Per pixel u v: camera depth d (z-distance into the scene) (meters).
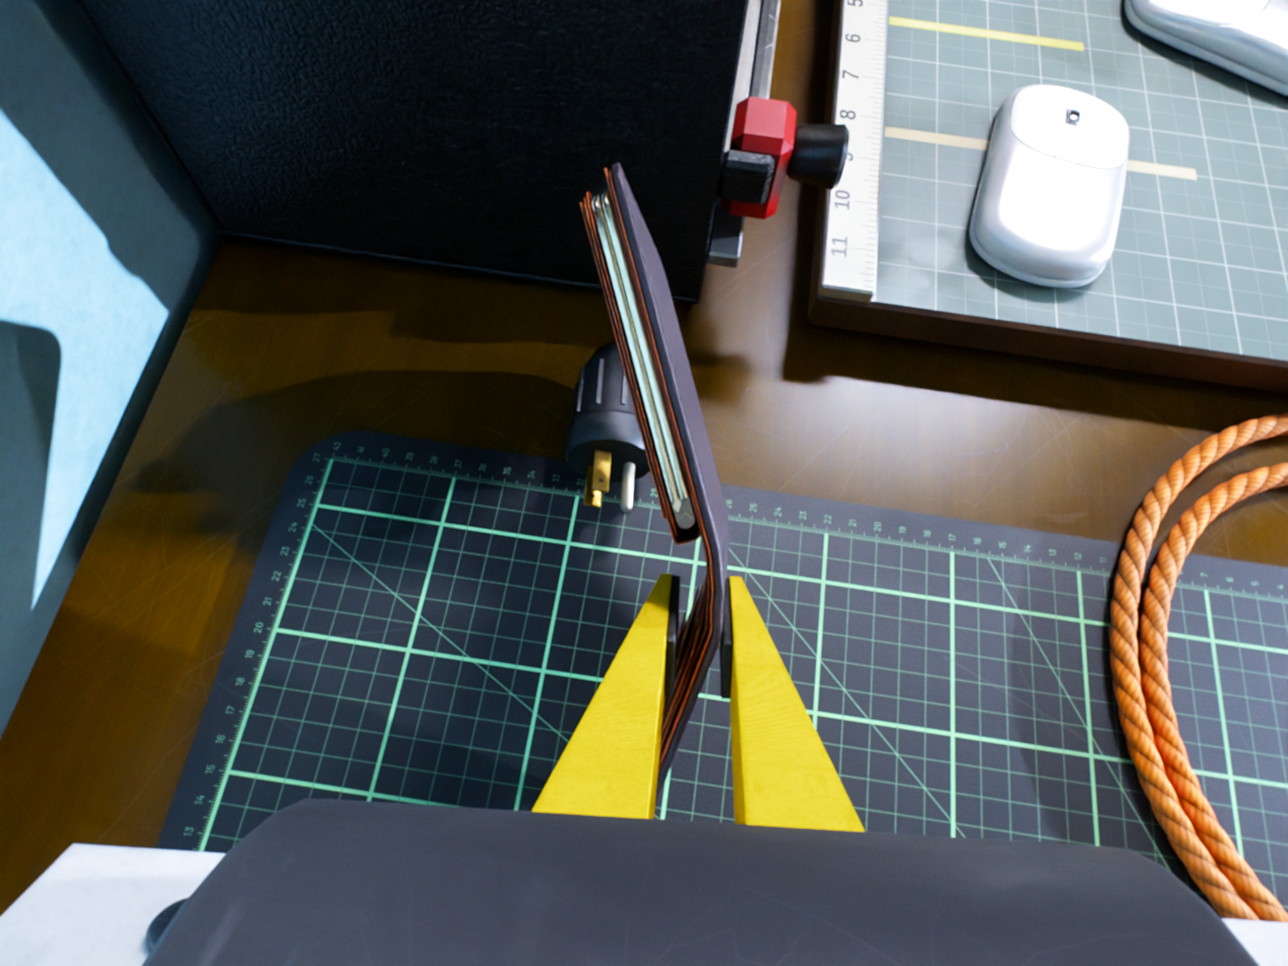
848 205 0.361
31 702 0.300
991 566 0.335
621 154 0.299
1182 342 0.349
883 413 0.364
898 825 0.294
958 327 0.356
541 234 0.346
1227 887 0.282
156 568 0.322
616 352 0.336
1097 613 0.329
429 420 0.353
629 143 0.294
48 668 0.305
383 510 0.333
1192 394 0.374
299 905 0.051
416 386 0.359
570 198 0.324
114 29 0.281
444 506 0.335
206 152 0.330
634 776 0.130
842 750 0.303
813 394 0.366
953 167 0.383
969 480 0.352
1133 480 0.356
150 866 0.082
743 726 0.144
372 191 0.337
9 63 0.270
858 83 0.392
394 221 0.352
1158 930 0.050
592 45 0.260
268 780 0.291
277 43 0.277
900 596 0.328
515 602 0.320
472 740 0.299
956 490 0.350
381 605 0.318
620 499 0.340
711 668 0.313
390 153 0.316
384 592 0.320
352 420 0.351
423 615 0.317
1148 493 0.347
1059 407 0.369
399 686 0.306
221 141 0.323
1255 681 0.320
